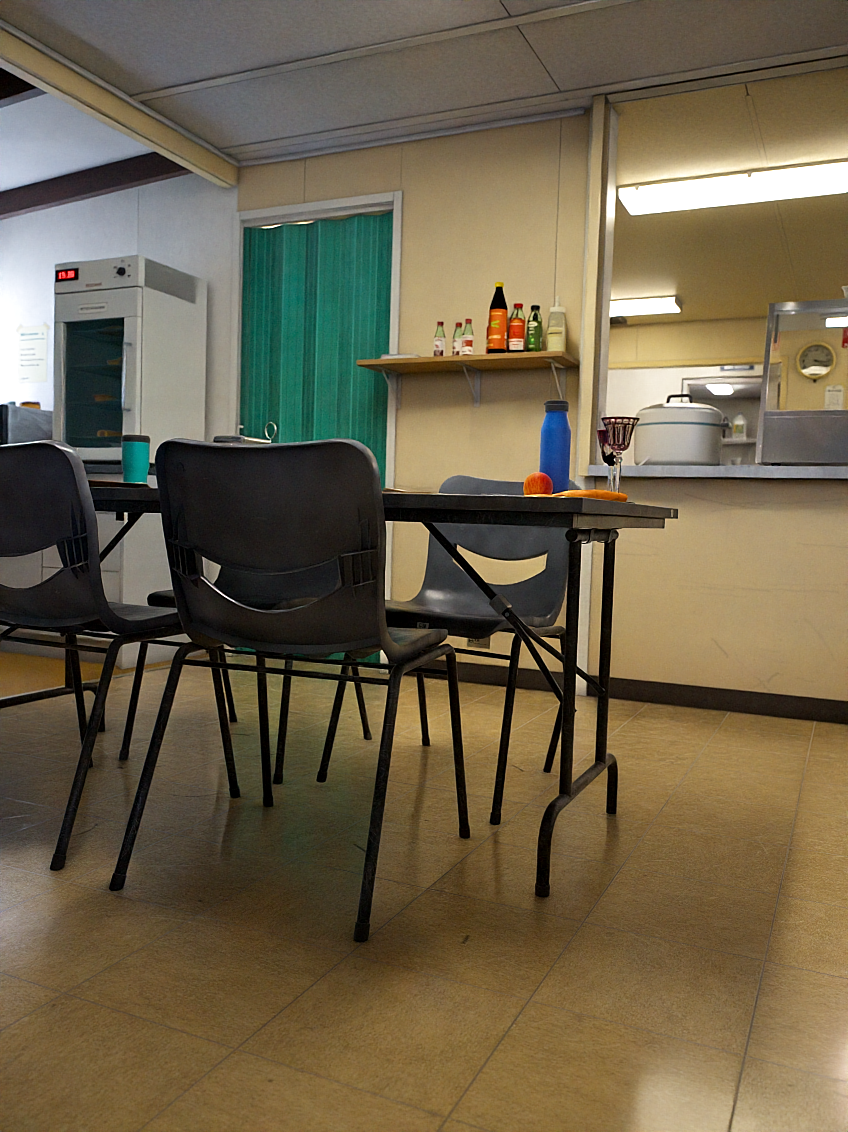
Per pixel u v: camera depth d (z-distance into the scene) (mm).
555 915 1656
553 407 2200
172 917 1599
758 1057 1232
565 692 1834
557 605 2472
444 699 3592
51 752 2640
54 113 3933
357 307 4165
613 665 3718
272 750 2741
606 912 1676
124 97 3671
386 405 4119
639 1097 1138
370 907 1548
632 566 3672
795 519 3415
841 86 3429
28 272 4964
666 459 3820
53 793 2265
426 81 3494
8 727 2919
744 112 3671
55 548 4177
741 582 3502
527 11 2991
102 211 4735
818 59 3250
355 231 4147
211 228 4457
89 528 1858
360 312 4164
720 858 1967
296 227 4298
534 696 3712
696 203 4561
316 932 1559
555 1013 1326
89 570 1876
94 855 1871
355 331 4172
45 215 4898
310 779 2454
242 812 2168
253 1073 1162
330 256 4228
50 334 4914
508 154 3824
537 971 1448
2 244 5036
